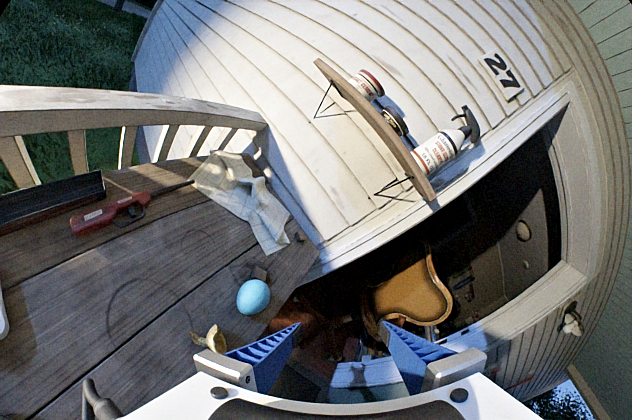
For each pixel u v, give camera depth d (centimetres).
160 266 20.0
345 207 55.7
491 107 28.1
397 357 8.3
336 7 30.0
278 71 46.9
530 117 20.6
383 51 34.7
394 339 9.7
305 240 58.5
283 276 42.6
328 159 53.1
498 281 220.2
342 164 52.5
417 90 36.6
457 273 245.5
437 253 259.4
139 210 19.8
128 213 17.6
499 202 160.5
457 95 32.1
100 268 10.2
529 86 16.6
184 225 27.7
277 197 59.0
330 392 97.3
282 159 57.5
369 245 56.1
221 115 35.1
